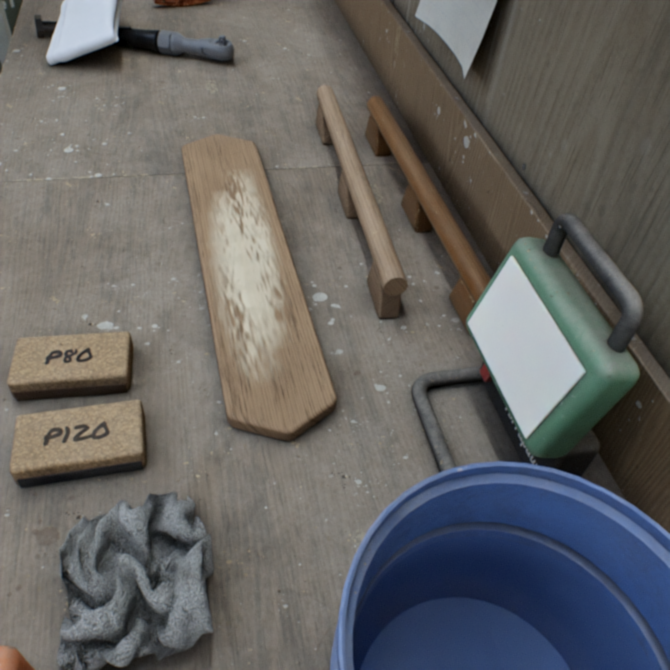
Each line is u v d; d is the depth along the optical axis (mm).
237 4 1368
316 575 516
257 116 1035
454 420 638
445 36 876
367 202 777
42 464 535
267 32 1277
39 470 535
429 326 729
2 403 606
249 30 1276
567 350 476
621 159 578
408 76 1026
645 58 536
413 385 651
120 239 790
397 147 884
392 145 896
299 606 498
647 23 529
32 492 546
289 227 836
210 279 726
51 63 1088
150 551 511
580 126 632
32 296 709
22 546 513
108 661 426
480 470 381
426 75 952
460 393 663
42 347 624
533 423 506
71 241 779
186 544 522
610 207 600
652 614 377
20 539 516
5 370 634
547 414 492
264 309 700
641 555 371
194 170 878
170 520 513
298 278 743
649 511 558
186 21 1281
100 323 689
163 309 712
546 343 498
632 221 572
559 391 481
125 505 512
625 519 373
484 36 807
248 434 606
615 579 396
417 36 1026
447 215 771
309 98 1094
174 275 752
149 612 477
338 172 939
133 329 687
